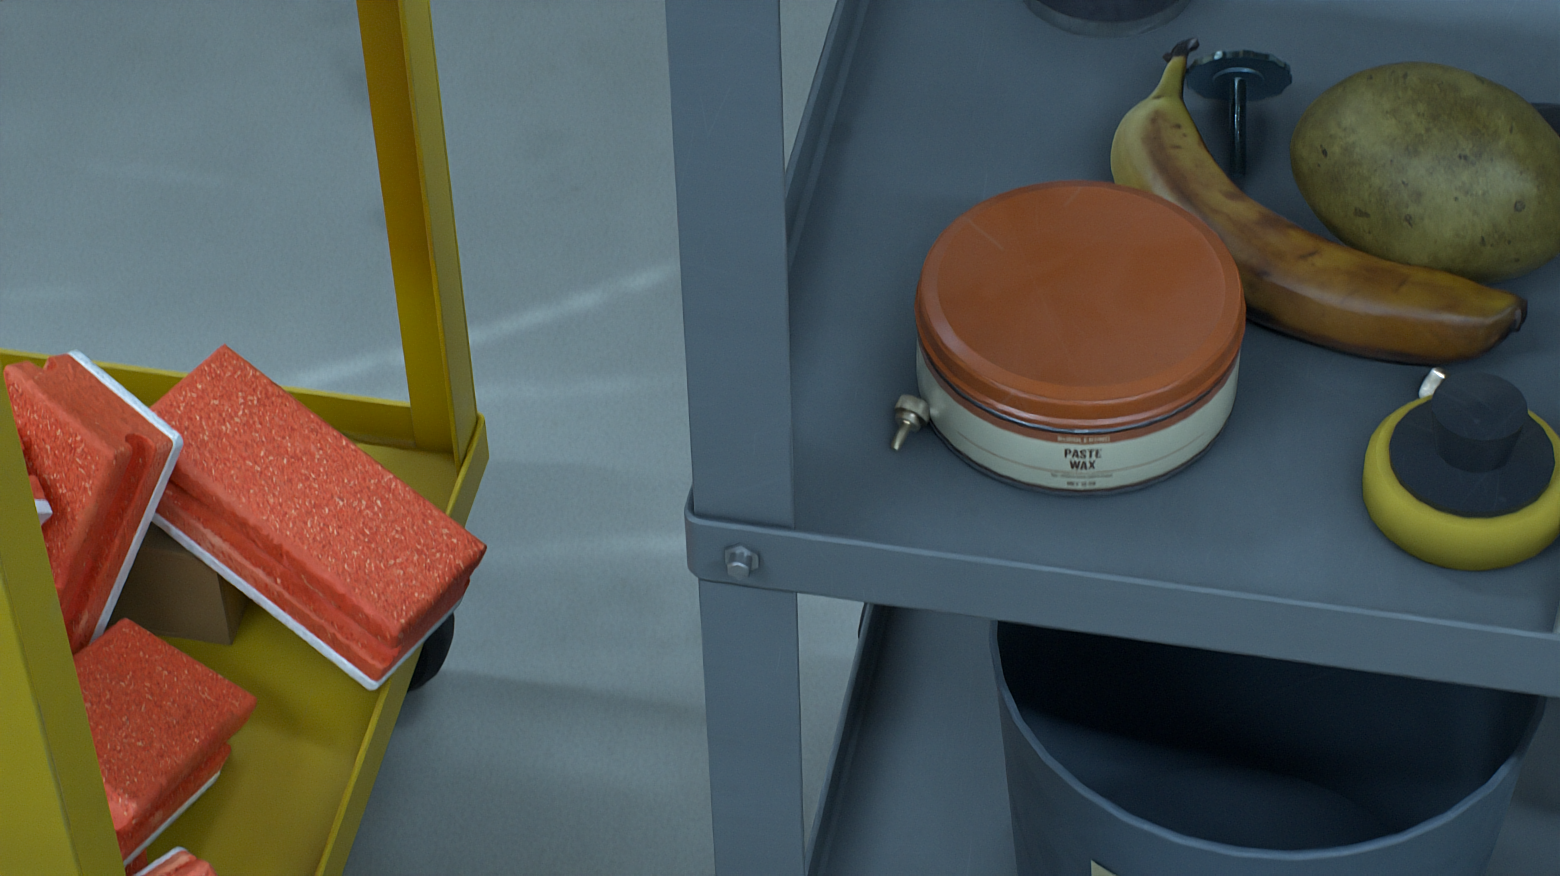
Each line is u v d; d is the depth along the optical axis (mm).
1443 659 1143
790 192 1277
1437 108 1223
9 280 2031
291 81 2141
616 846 1756
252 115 2121
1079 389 1174
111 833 1285
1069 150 1320
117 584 1612
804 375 1245
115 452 1552
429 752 1797
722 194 1068
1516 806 1595
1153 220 1228
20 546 1161
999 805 1601
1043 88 1343
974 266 1214
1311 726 1581
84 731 1243
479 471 1735
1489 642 1134
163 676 1576
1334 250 1239
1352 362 1244
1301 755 1595
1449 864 1388
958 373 1189
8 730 1205
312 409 1755
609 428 1945
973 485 1209
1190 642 1161
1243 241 1244
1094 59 1354
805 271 1280
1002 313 1199
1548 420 1224
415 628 1604
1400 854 1356
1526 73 1344
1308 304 1231
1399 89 1229
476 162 2090
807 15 2173
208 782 1602
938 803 1602
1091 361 1183
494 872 1746
